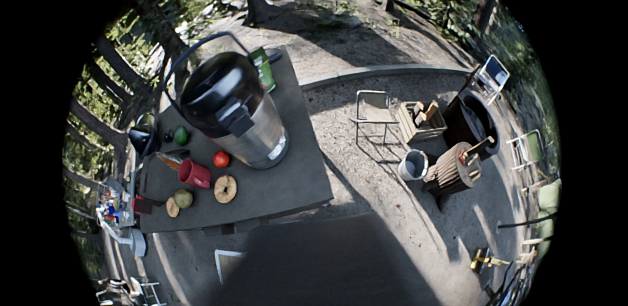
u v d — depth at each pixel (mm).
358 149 1444
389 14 2195
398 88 1621
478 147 668
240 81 200
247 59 214
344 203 1314
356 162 1409
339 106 1613
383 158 1387
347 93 1661
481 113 1043
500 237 778
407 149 1381
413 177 1088
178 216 450
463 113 960
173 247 1335
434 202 1185
